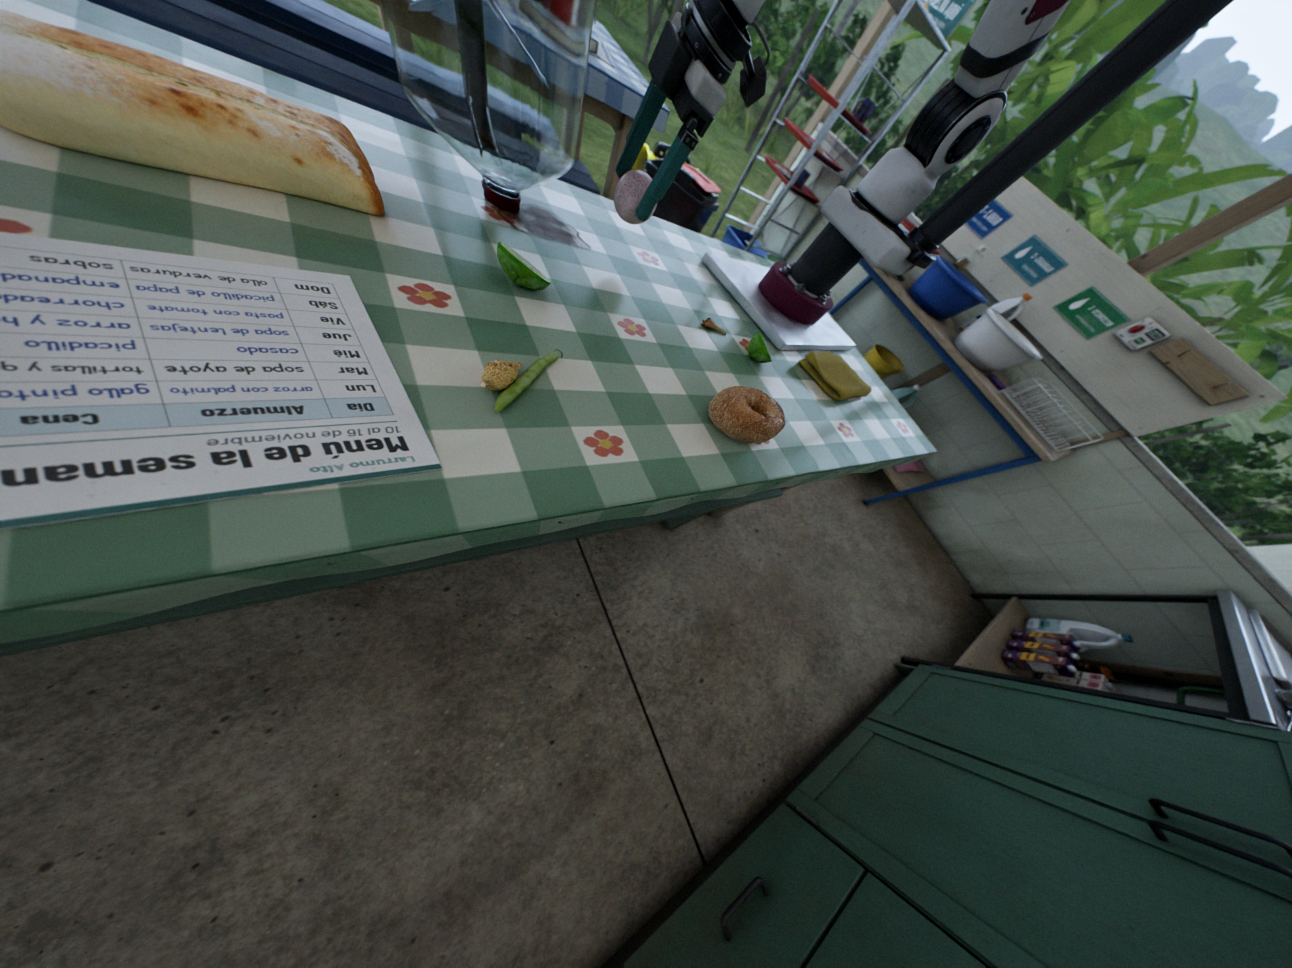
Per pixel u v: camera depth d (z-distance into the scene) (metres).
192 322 0.211
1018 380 1.502
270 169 0.268
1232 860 0.491
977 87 0.356
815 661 1.171
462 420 0.261
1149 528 1.310
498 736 0.714
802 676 1.119
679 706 0.903
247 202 0.267
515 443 0.272
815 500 1.616
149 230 0.226
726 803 0.844
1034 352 1.308
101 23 0.285
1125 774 0.657
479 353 0.298
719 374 0.456
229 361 0.210
